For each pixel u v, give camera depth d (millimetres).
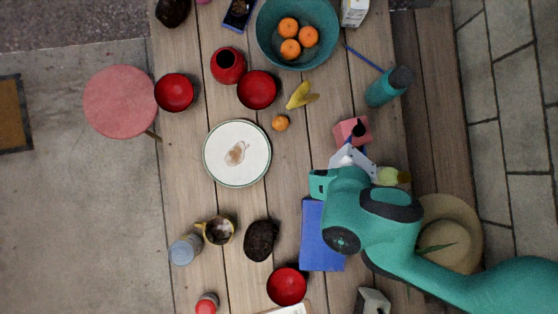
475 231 1332
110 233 1768
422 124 1349
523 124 1076
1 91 1769
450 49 1357
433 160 1348
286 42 1002
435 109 1351
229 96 1046
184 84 1020
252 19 1051
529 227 1101
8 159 1772
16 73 1781
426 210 1330
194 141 1041
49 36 1792
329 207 604
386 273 630
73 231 1766
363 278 1036
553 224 1002
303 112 1046
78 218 1768
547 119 981
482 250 1333
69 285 1760
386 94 886
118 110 1323
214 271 1033
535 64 1001
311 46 1021
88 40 1794
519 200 1133
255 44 1049
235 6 1013
